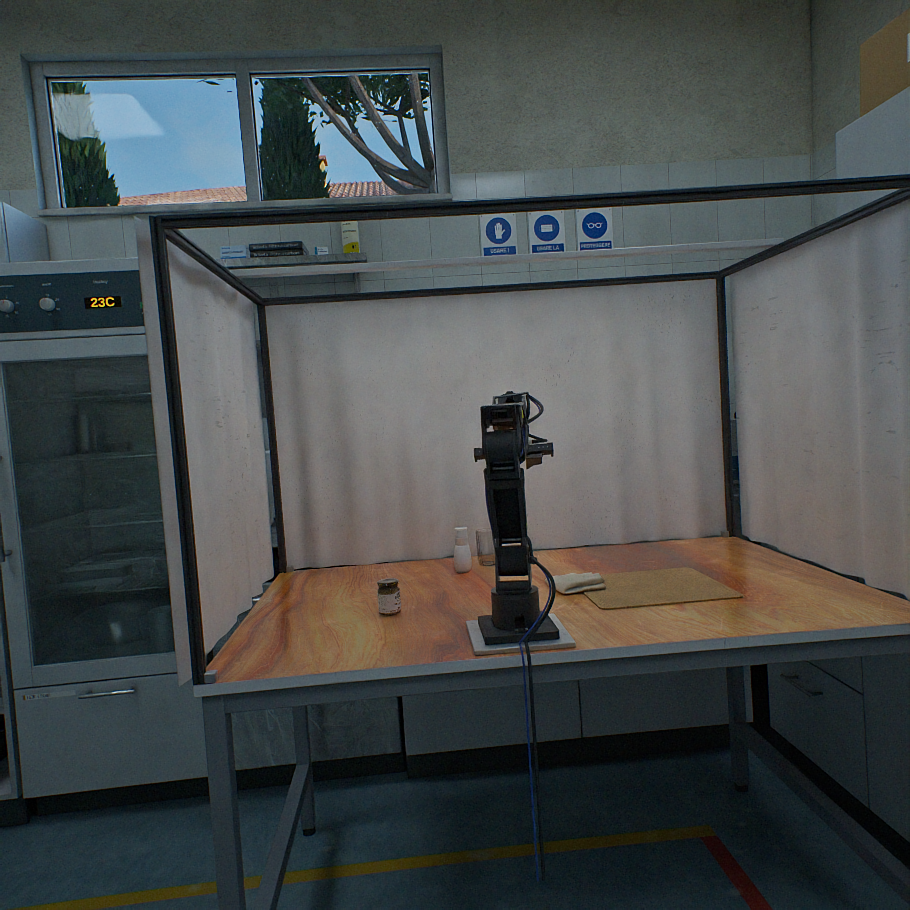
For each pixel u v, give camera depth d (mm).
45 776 2340
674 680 2457
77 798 2429
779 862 1930
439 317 2191
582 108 2932
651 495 2256
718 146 2983
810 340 1801
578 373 2228
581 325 2218
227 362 1754
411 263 1797
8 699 2315
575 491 2244
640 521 2274
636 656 1340
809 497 1863
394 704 2413
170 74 2874
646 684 2451
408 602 1728
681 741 2535
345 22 2844
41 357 2264
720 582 1722
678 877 1893
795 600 1541
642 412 2244
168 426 1295
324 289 2895
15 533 2289
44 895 2014
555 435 2225
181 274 1460
